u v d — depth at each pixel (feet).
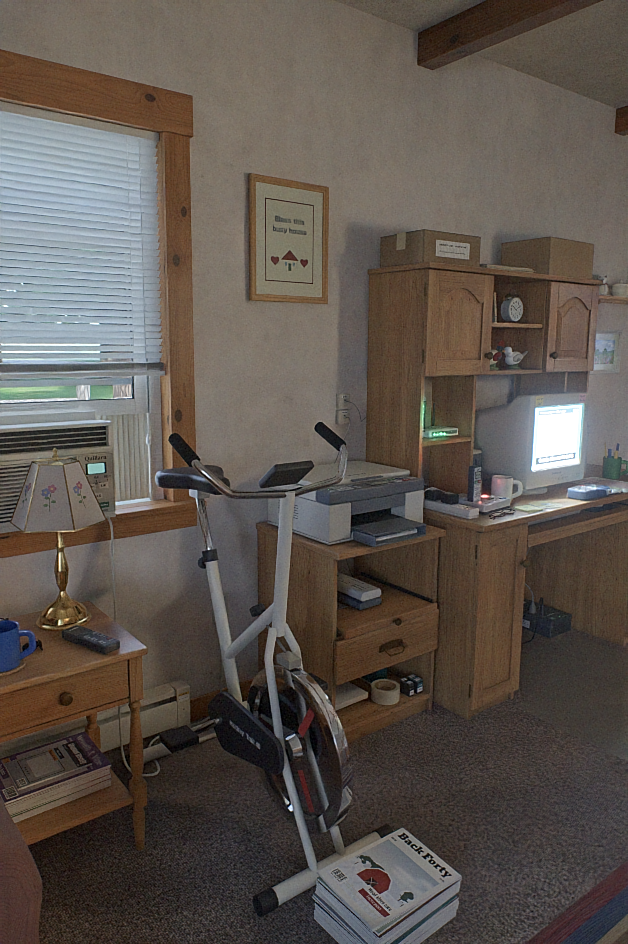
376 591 8.188
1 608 6.870
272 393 8.454
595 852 6.227
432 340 8.399
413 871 5.462
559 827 6.549
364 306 9.139
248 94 7.727
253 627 6.422
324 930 5.379
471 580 8.161
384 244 8.833
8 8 6.206
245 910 5.565
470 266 8.580
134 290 7.297
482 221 10.277
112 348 7.269
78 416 7.185
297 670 6.026
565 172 11.301
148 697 7.782
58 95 6.484
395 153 9.106
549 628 10.742
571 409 9.467
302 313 8.561
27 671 5.426
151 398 7.714
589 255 10.280
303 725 5.984
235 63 7.584
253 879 5.889
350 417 9.252
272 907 5.493
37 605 7.080
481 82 9.878
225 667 6.921
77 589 7.311
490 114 10.075
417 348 8.466
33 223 6.619
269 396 8.433
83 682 5.655
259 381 8.319
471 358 8.904
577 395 9.470
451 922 5.461
